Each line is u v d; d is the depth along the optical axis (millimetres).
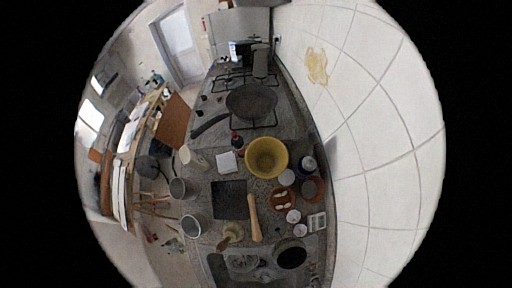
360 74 135
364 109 160
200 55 1366
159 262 548
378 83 97
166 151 1249
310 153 332
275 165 376
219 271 266
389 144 104
